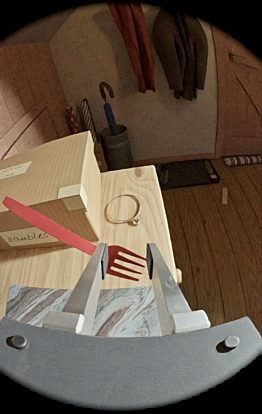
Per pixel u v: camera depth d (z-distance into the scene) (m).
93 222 0.294
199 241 1.090
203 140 1.442
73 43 0.839
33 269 0.303
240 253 0.958
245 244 0.984
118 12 0.615
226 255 0.979
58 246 0.329
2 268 0.314
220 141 1.413
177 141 1.468
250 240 0.990
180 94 1.136
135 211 0.349
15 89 0.566
